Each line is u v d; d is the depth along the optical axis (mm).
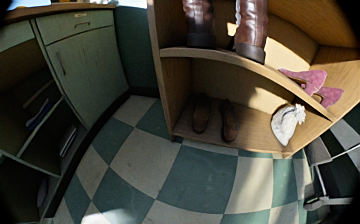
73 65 183
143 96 765
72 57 155
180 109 410
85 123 365
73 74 205
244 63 112
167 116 309
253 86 346
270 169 206
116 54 450
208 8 68
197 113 401
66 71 154
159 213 183
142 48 450
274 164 211
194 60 407
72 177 181
